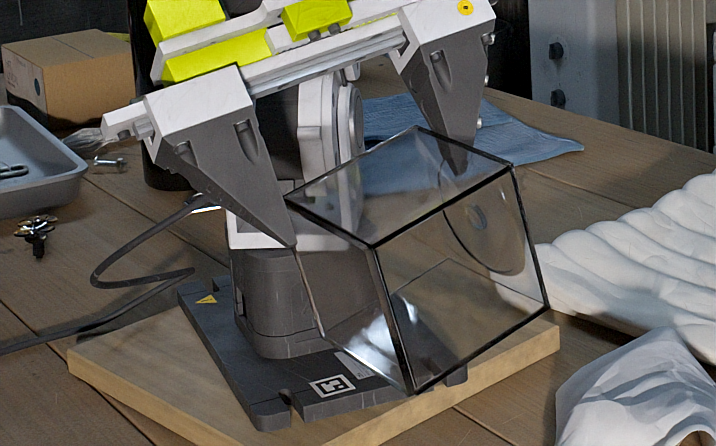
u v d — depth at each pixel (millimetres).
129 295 1006
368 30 652
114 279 1037
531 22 3229
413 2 653
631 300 894
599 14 3066
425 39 647
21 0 2870
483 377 829
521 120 1392
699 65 3294
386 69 1628
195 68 618
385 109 1421
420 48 646
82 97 1449
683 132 3266
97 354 869
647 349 767
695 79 3313
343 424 765
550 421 794
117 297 1003
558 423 765
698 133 3335
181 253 1082
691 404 690
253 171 609
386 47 657
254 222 615
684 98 3296
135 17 1199
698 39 3283
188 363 850
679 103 3255
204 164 600
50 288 1027
